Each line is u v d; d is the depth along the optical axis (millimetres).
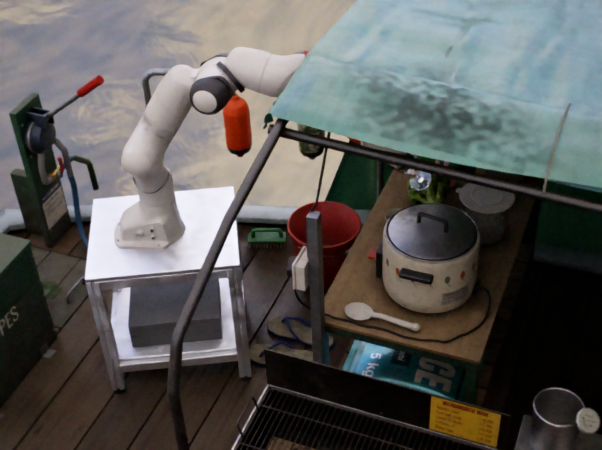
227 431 3026
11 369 3154
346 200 3937
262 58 2483
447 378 2816
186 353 3102
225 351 3108
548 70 2325
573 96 2214
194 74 2583
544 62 2346
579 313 3357
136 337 3096
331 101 2156
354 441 2382
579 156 2000
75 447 3008
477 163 2011
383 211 2983
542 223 3615
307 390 2341
